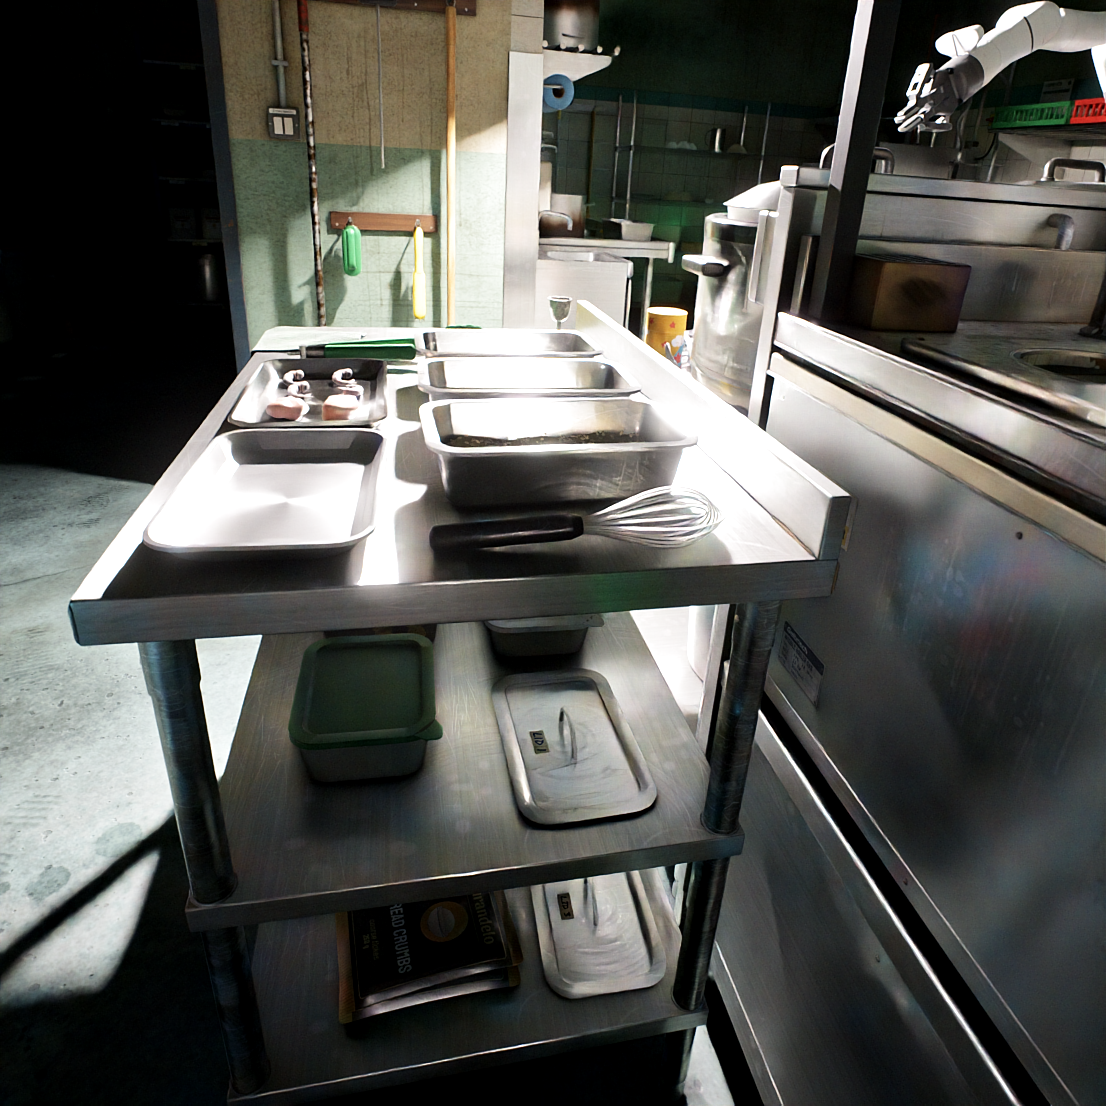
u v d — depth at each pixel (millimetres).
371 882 727
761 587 651
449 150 2322
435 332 1140
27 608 1984
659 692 1028
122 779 1463
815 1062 787
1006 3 4407
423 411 766
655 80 5814
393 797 828
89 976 1108
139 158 5288
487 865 753
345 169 2356
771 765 861
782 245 802
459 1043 871
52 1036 1029
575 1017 906
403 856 757
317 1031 873
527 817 807
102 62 5026
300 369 1098
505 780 862
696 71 5851
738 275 1110
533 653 1095
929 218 818
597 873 782
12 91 4982
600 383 1018
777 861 864
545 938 994
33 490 2666
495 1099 992
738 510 742
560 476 711
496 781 860
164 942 1164
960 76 1320
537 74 2358
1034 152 3977
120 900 1225
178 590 548
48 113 5071
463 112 2364
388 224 2435
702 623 1503
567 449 686
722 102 5982
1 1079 977
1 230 4964
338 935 939
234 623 560
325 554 594
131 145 5247
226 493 708
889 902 658
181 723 614
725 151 6138
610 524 636
